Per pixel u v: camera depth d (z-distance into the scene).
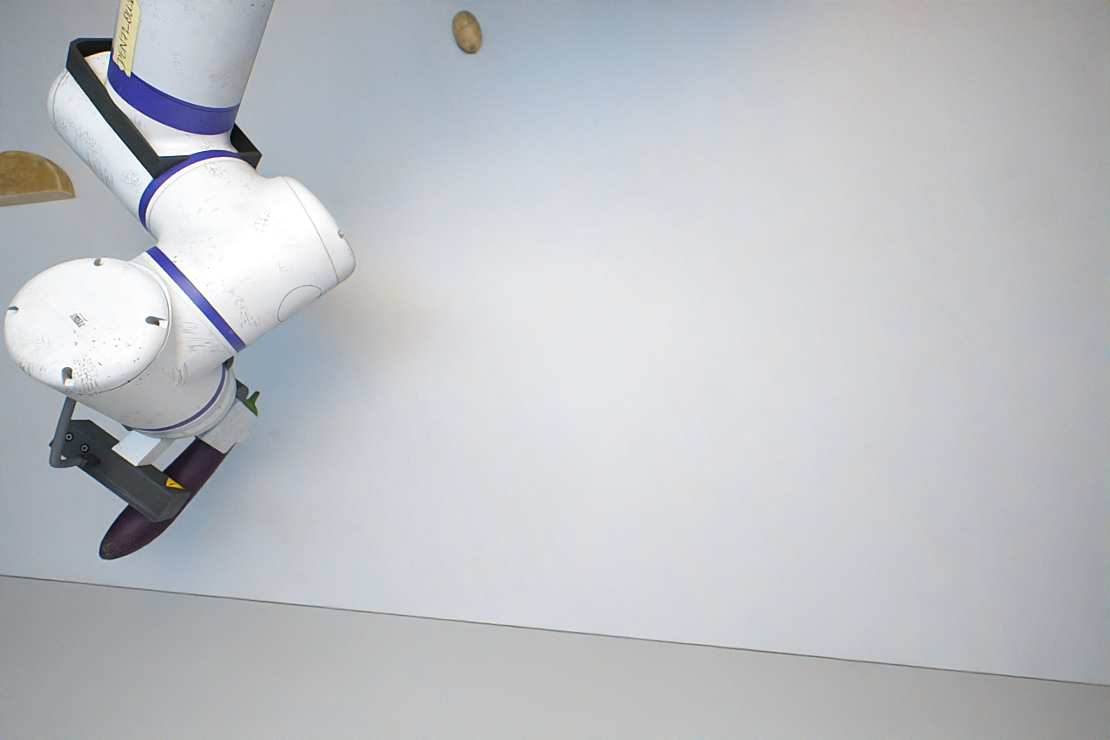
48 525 0.831
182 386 0.453
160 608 0.771
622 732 0.585
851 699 0.704
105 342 0.390
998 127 0.849
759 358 0.838
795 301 0.841
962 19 0.856
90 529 0.831
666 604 0.825
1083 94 0.851
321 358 0.839
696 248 0.844
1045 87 0.851
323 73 0.855
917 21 0.856
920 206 0.845
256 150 0.506
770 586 0.826
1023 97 0.851
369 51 0.856
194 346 0.435
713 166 0.848
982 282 0.841
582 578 0.827
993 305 0.840
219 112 0.450
